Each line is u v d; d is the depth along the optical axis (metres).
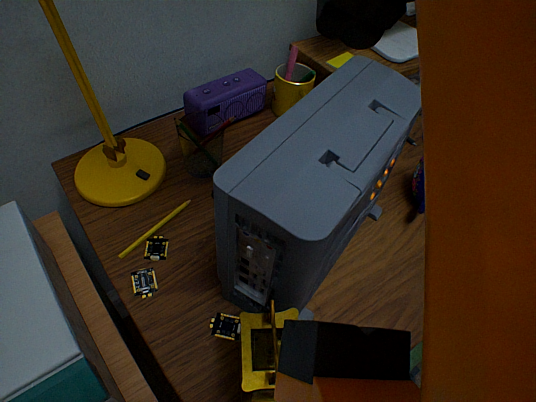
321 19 0.088
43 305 0.431
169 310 0.485
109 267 0.513
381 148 0.386
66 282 0.613
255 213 0.314
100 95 0.632
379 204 0.641
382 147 0.387
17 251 0.471
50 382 0.387
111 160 0.579
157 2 0.579
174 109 0.768
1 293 0.432
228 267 0.424
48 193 0.699
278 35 0.806
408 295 0.536
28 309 0.425
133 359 0.550
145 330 0.464
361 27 0.089
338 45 0.784
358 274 0.550
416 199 0.629
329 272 0.548
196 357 0.451
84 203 0.576
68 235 0.671
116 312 1.000
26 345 0.399
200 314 0.487
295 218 0.313
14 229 0.491
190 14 0.634
